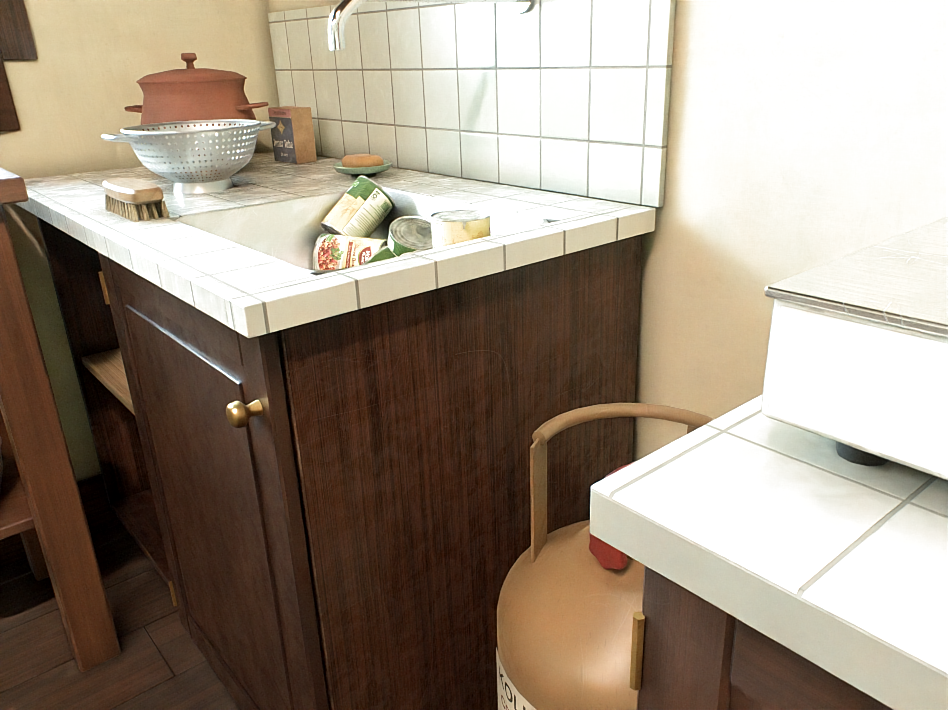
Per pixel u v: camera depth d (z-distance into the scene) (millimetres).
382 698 986
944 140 779
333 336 791
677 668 408
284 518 822
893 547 338
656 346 1139
